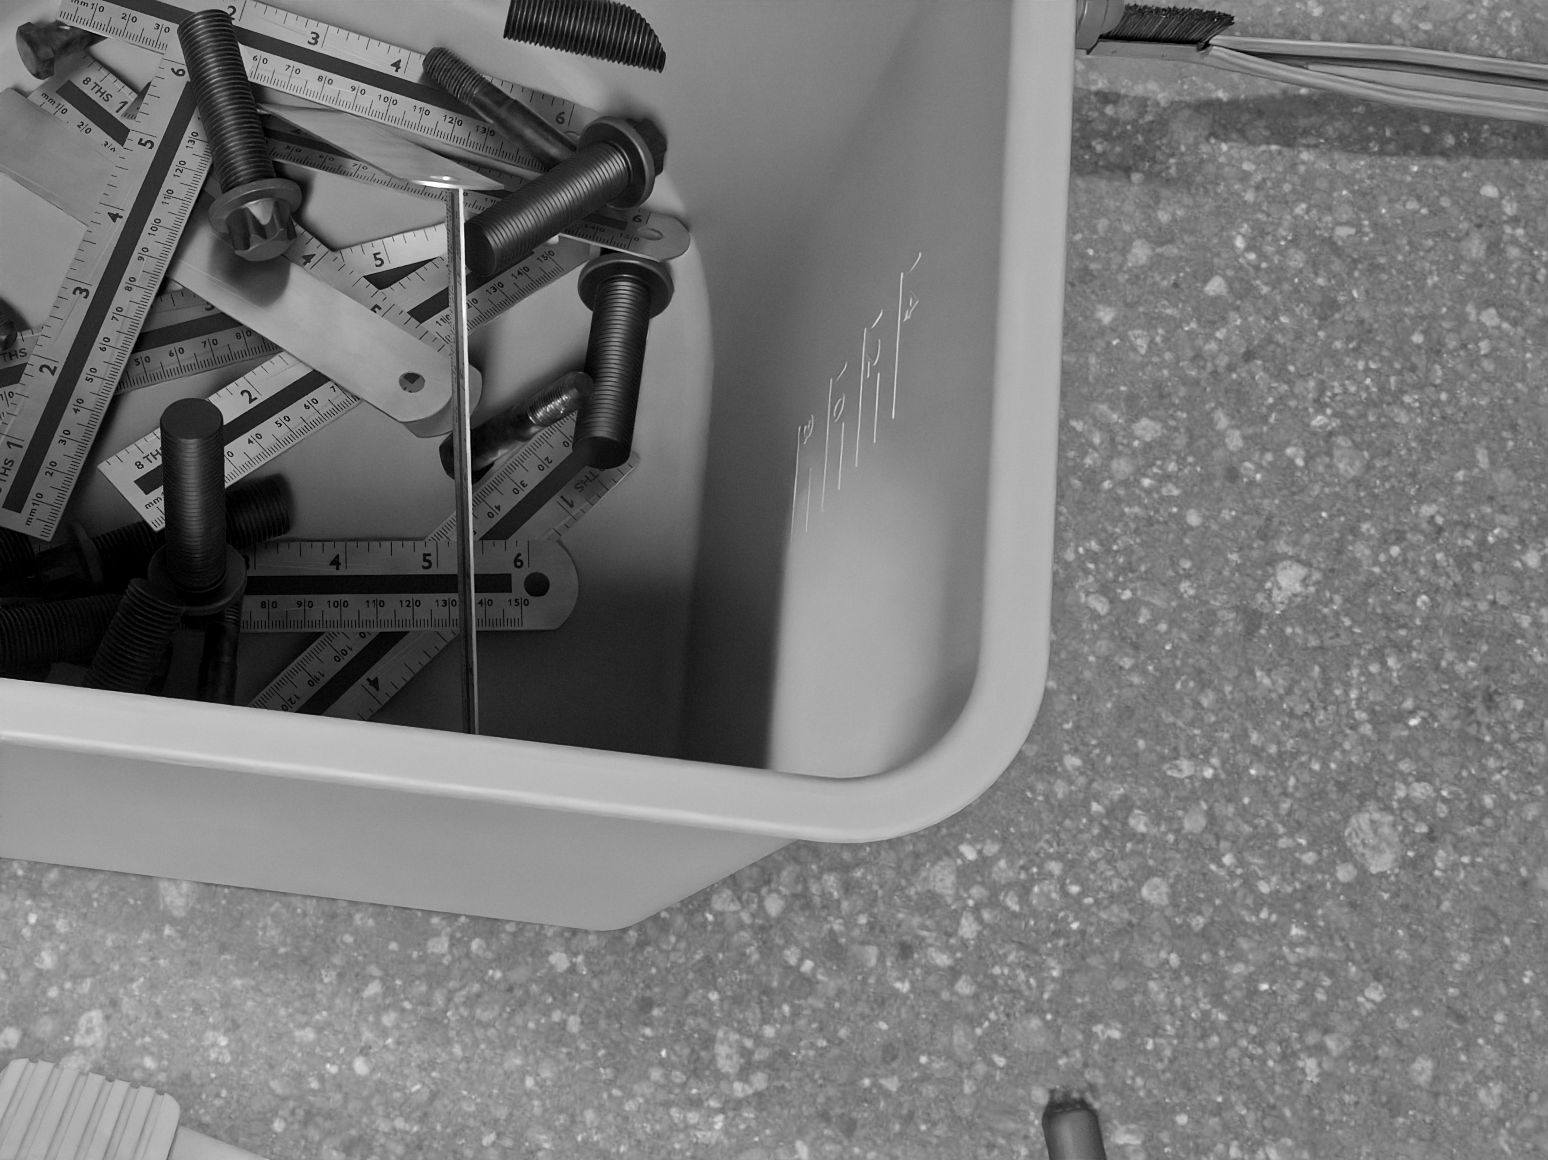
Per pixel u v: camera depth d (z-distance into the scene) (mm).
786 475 553
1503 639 656
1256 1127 623
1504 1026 629
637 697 650
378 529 663
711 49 625
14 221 688
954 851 642
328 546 652
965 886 640
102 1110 350
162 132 668
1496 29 703
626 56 654
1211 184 691
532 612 646
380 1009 633
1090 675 654
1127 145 695
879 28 513
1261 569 662
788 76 582
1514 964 633
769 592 555
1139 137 695
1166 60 690
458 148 692
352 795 447
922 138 466
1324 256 685
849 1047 629
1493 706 651
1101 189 691
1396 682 653
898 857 642
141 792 479
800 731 506
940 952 635
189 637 656
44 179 673
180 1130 353
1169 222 689
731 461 624
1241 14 705
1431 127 695
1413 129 695
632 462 657
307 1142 624
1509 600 659
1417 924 636
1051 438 391
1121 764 648
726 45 616
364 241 685
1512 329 679
